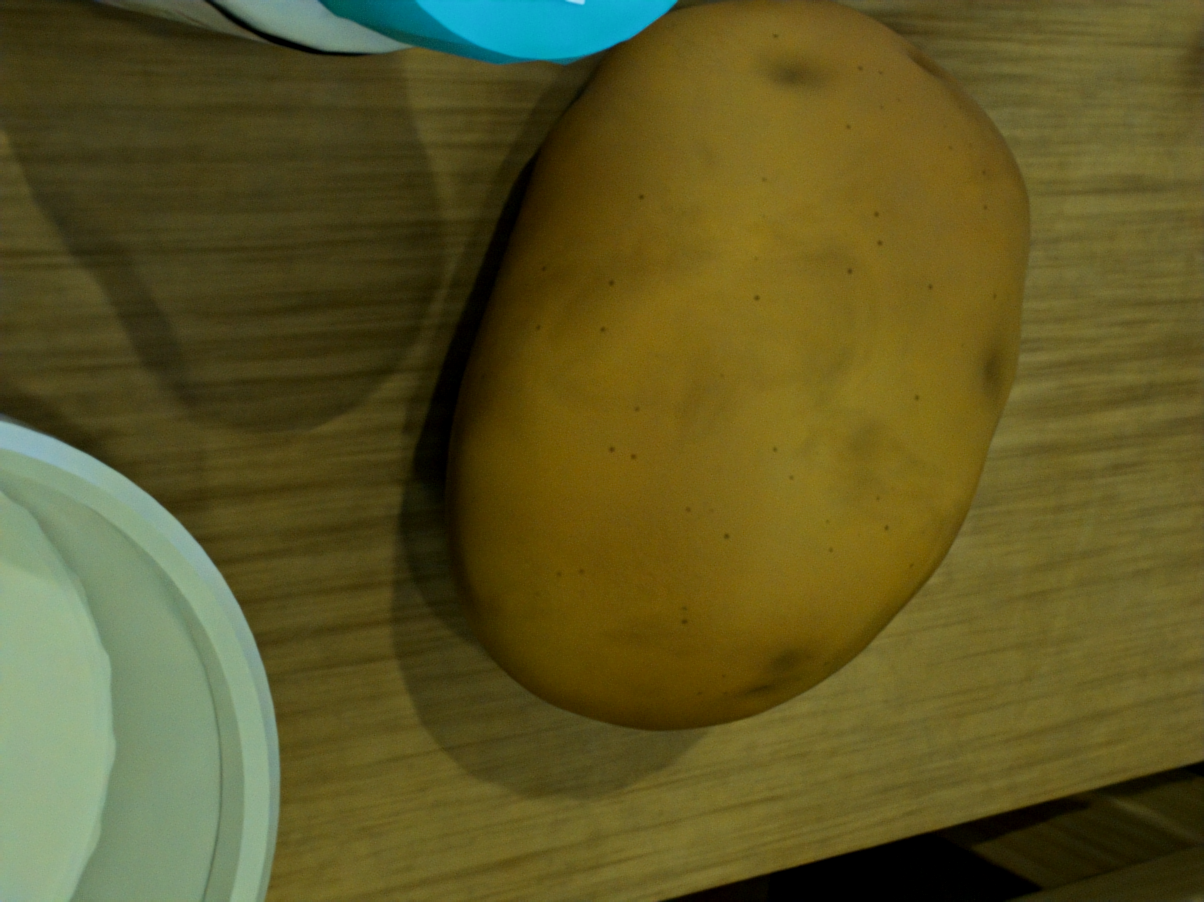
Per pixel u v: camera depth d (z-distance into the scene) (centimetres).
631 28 18.8
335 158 27.3
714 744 33.7
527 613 25.9
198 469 27.3
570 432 25.4
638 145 26.3
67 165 25.3
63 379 25.9
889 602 27.0
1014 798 38.4
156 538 21.8
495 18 17.9
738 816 34.4
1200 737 41.3
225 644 22.6
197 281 26.6
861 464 26.1
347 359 28.2
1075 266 36.0
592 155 26.5
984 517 36.2
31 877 24.7
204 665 23.1
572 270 26.0
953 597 36.2
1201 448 39.1
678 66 26.8
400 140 27.8
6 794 24.3
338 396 28.2
